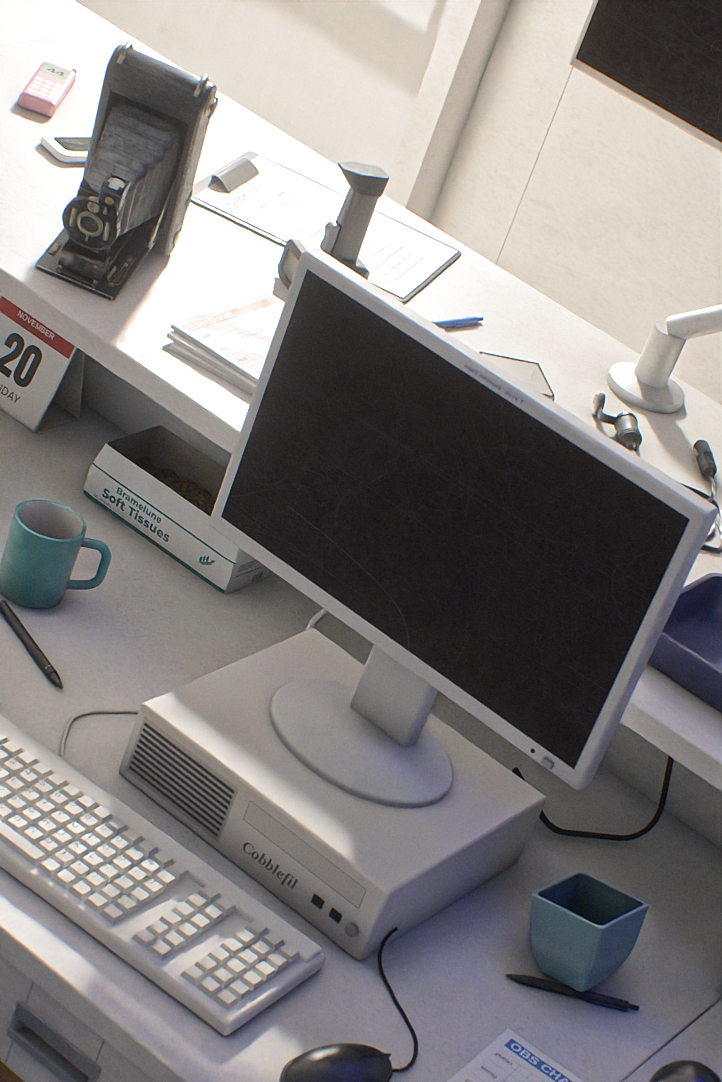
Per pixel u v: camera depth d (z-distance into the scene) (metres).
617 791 2.870
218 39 5.231
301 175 3.372
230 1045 2.311
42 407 3.094
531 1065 2.427
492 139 4.879
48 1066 2.370
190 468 3.066
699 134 2.978
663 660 2.598
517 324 3.213
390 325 2.417
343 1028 2.381
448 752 2.652
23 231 2.967
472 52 4.768
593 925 2.471
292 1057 2.325
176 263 3.032
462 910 2.592
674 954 2.650
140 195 2.886
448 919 2.572
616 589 2.348
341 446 2.489
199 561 2.944
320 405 2.491
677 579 2.310
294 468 2.531
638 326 4.808
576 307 4.874
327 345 2.467
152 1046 2.277
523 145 4.844
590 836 2.763
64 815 2.462
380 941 2.481
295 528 2.551
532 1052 2.443
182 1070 2.264
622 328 4.829
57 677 2.678
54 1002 2.345
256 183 3.297
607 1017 2.526
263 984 2.367
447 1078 2.372
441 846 2.510
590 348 3.226
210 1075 2.270
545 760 2.441
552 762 2.441
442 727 2.687
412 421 2.432
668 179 4.689
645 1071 2.476
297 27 5.112
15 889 2.392
